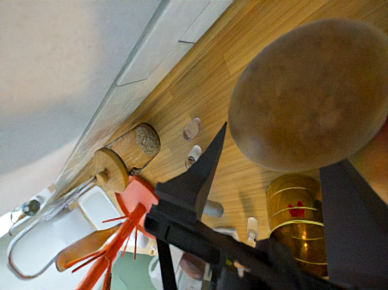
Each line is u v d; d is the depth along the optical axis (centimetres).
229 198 40.9
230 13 20.6
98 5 8.6
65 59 10.3
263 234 40.5
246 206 39.3
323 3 19.5
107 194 81.0
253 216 39.6
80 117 20.3
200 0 14.0
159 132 43.2
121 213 82.7
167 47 18.0
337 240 9.1
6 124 11.8
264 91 8.1
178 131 39.7
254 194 36.6
